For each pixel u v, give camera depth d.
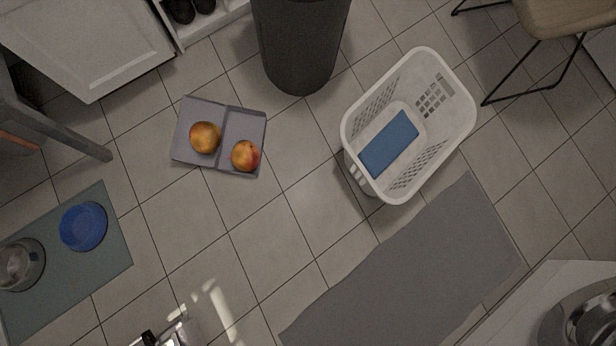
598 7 0.969
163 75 1.259
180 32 1.225
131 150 1.180
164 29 1.215
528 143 1.333
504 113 1.355
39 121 0.827
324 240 1.167
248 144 1.108
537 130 1.351
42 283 1.051
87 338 1.029
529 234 1.242
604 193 1.311
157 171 1.171
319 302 1.106
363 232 1.186
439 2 1.459
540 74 1.417
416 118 1.309
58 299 1.044
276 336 1.079
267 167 1.211
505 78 1.189
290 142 1.242
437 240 1.198
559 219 1.267
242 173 1.151
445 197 1.234
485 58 1.411
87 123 1.188
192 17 1.212
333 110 1.289
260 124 1.247
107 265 1.081
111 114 1.204
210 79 1.272
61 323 1.032
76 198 1.121
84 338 1.028
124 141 1.185
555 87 1.408
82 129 1.182
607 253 1.252
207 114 1.203
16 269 1.046
